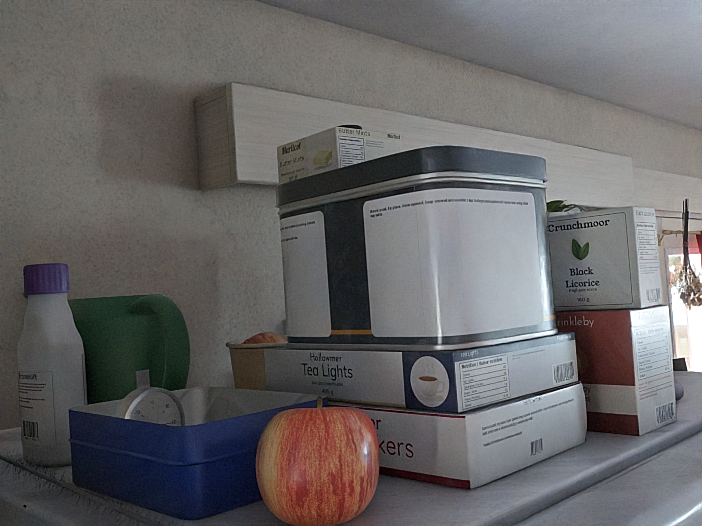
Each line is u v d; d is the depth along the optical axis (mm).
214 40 1147
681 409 661
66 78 973
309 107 1143
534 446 502
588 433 590
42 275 610
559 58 1642
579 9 1346
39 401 596
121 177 1018
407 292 493
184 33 1109
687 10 1383
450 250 478
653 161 2292
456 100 1583
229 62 1165
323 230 557
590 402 595
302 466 385
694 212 2463
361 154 592
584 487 470
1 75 913
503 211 512
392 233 502
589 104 2017
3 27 919
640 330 577
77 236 967
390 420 495
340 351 536
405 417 485
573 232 620
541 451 509
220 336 1113
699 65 1767
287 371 583
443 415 463
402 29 1393
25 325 619
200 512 425
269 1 1217
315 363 557
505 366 494
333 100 1264
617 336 576
